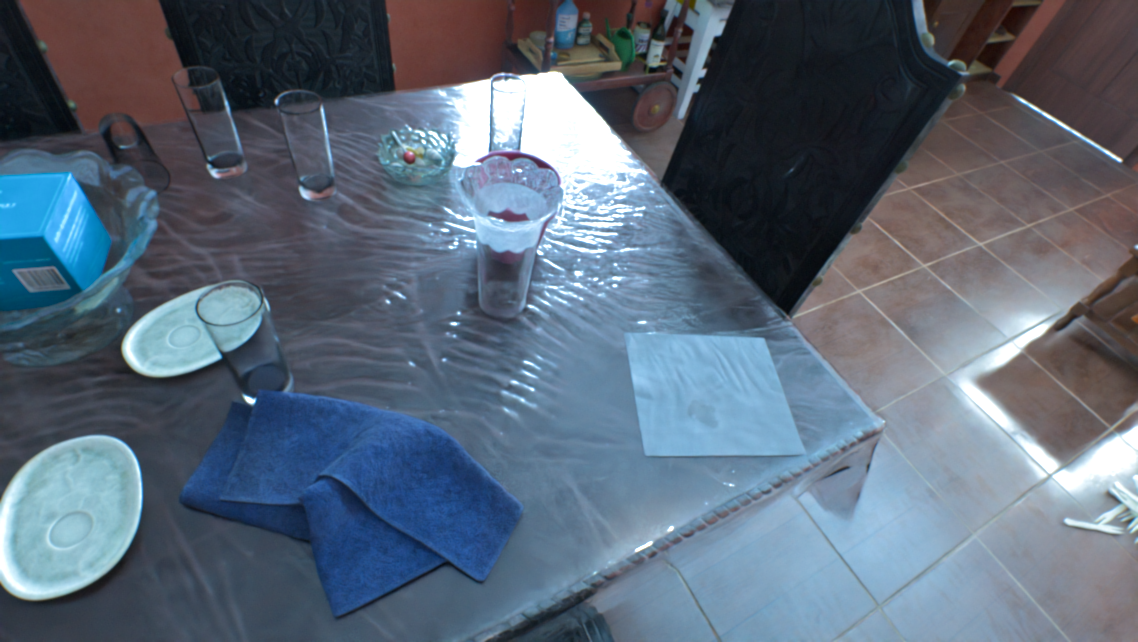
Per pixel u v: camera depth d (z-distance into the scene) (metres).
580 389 0.747
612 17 2.652
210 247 0.806
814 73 0.946
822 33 0.917
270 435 0.627
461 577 0.577
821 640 1.331
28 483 0.562
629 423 0.725
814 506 1.554
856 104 0.905
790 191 1.046
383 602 0.552
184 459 0.609
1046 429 1.864
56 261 0.573
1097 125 3.375
